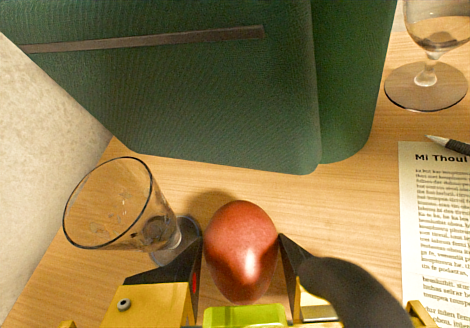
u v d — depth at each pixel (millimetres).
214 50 130
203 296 230
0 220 281
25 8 150
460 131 243
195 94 164
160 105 186
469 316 177
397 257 205
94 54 160
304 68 132
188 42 129
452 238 202
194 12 115
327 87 176
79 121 353
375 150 256
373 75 181
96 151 380
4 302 290
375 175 243
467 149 224
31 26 157
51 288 276
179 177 305
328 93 180
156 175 317
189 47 133
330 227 231
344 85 175
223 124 183
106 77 177
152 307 133
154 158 332
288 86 137
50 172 324
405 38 321
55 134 326
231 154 216
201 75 148
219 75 144
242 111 164
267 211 254
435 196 220
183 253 181
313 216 240
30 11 149
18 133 290
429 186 225
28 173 302
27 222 304
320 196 248
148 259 263
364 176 246
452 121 250
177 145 232
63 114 333
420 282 193
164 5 118
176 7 117
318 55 156
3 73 275
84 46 155
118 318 128
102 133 387
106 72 172
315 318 136
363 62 165
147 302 135
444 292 187
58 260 292
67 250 296
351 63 162
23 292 283
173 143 231
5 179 282
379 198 232
